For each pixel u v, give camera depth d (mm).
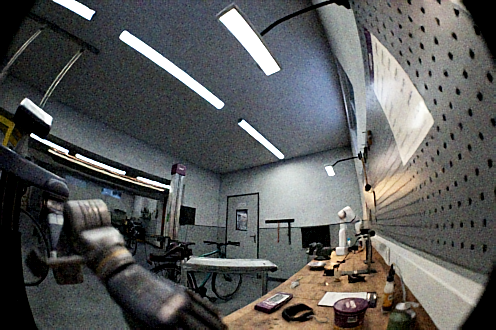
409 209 376
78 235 123
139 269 142
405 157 381
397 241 529
